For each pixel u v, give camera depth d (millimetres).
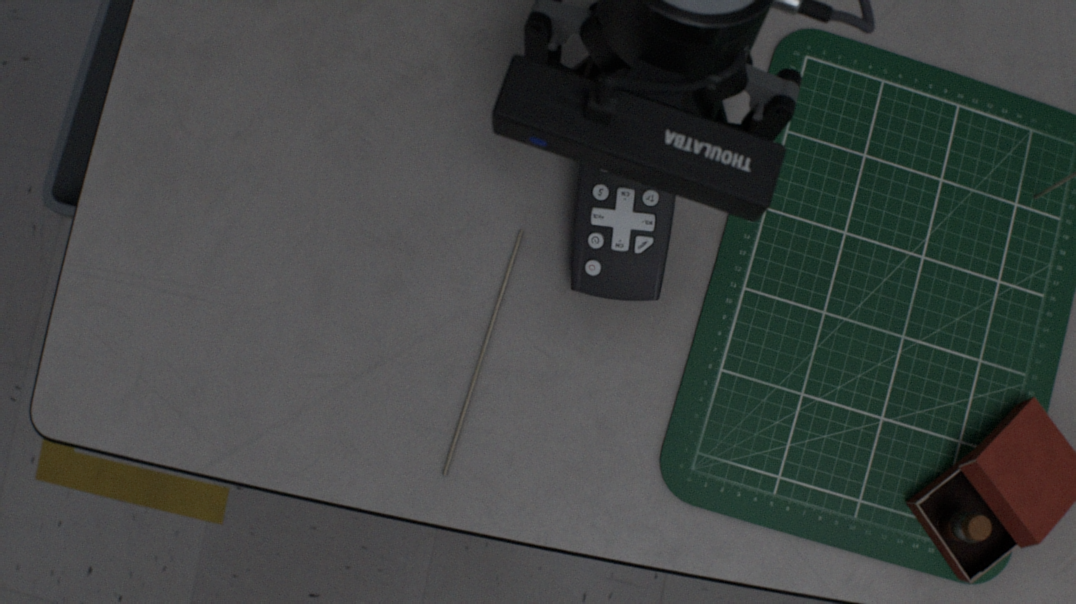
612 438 645
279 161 667
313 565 1431
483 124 670
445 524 639
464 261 659
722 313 652
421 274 658
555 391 649
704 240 661
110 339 653
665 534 638
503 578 1429
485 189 665
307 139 669
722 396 646
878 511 637
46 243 1489
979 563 630
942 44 677
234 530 1437
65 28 1531
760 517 636
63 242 1489
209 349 652
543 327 654
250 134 670
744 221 659
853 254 657
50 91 1518
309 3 681
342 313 655
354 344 653
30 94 1518
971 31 678
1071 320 654
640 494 641
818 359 648
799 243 658
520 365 651
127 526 1437
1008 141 666
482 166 667
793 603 1424
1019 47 677
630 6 464
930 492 618
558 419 647
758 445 642
